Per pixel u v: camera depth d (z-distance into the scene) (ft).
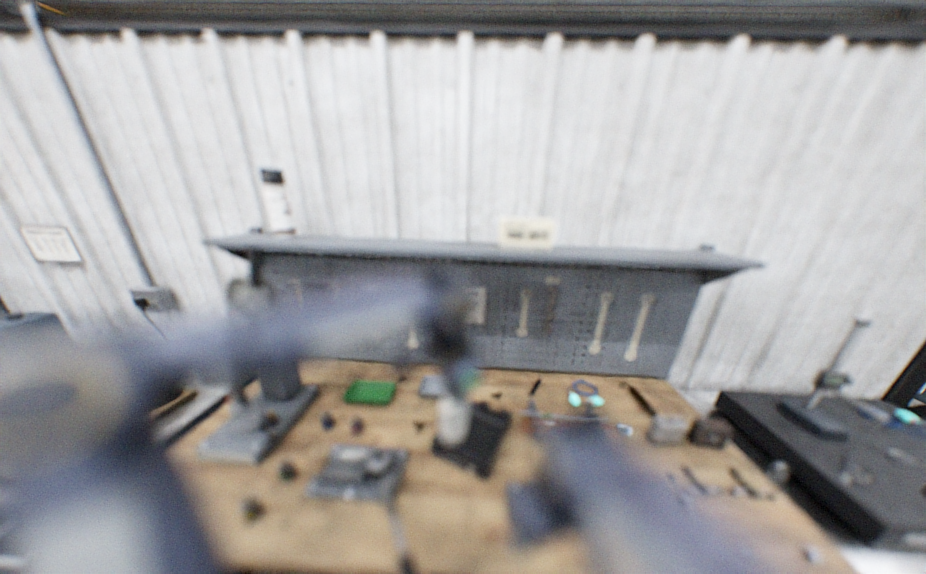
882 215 2.857
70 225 3.302
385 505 1.999
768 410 2.954
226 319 0.721
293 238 2.816
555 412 2.942
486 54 2.525
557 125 2.706
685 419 2.905
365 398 3.036
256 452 2.216
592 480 0.633
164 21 2.505
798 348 3.482
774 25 2.298
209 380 2.125
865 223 2.874
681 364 3.661
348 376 3.416
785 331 3.333
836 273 3.083
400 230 3.172
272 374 0.768
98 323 3.911
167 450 0.736
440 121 2.727
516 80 2.576
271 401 2.752
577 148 2.772
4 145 3.055
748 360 3.585
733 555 0.404
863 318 3.219
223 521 1.869
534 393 3.224
